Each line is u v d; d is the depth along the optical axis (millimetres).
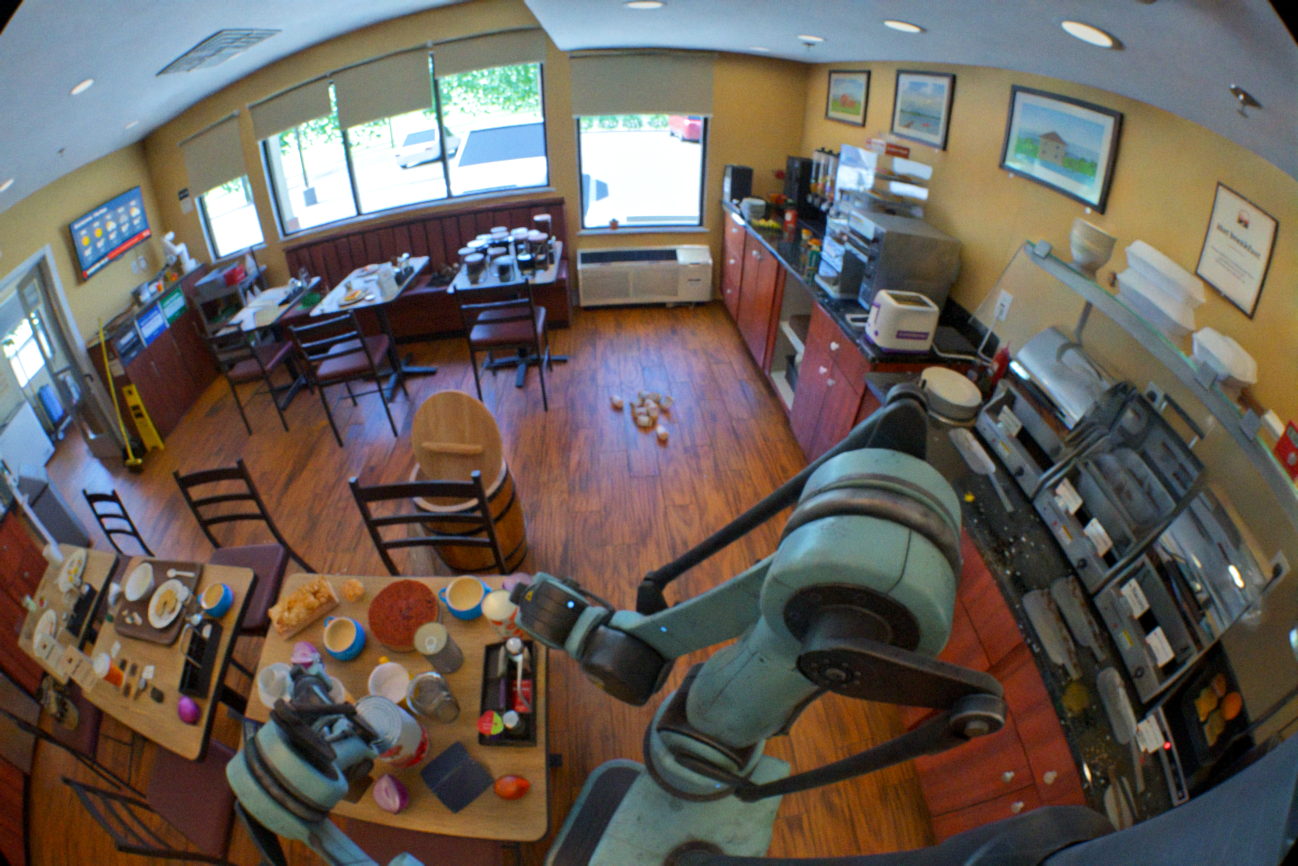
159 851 335
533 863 1042
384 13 1893
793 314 2569
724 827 488
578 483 2317
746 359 3207
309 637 884
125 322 2007
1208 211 463
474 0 2131
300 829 225
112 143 1356
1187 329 534
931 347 1635
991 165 1352
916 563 172
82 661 537
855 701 1456
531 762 738
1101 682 616
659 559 1979
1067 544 885
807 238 2622
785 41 1859
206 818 588
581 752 1355
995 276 1504
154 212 2350
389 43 2213
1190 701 406
